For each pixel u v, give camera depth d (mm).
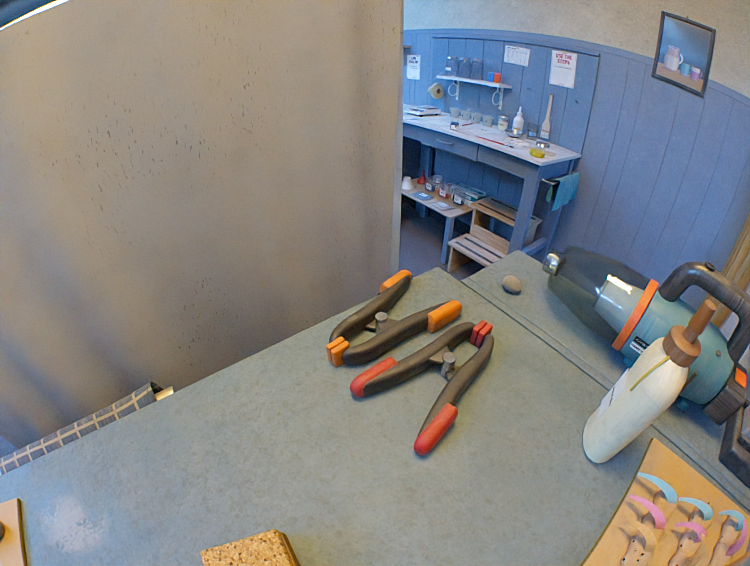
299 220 482
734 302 190
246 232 427
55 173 213
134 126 258
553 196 1450
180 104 277
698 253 1112
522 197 1436
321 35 329
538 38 1316
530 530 193
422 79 2126
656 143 1102
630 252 1456
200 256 401
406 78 2242
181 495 205
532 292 414
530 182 1364
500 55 1543
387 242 646
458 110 1999
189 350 459
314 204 481
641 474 197
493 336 354
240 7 254
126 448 228
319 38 331
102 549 146
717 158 862
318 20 314
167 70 245
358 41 365
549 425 266
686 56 751
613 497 201
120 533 164
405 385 306
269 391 296
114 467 210
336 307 639
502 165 1454
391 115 480
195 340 460
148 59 224
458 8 1571
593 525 186
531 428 265
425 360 306
